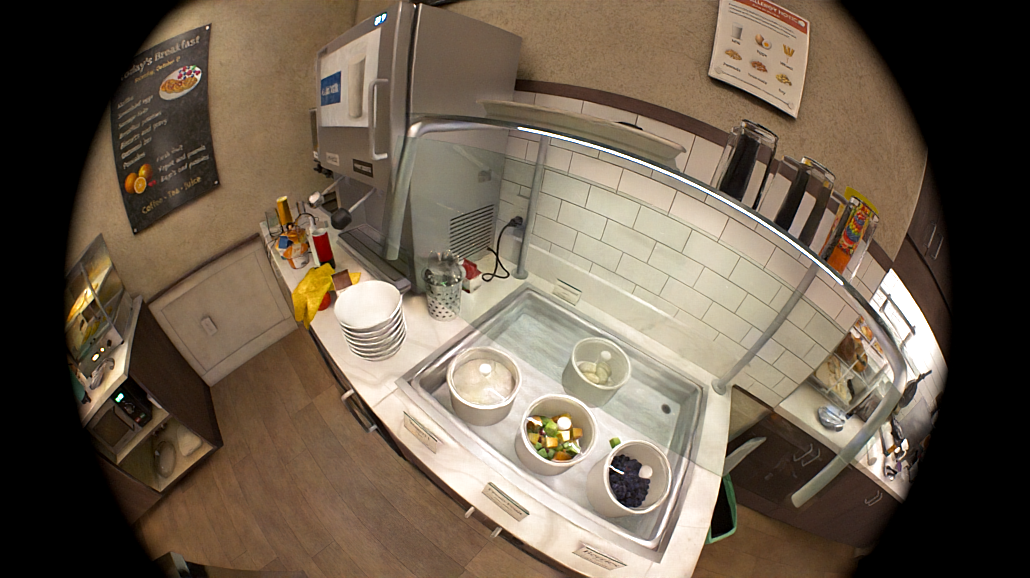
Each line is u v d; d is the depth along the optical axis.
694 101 0.418
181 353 0.779
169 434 0.550
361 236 0.902
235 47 0.402
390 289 0.574
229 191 0.833
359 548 0.718
